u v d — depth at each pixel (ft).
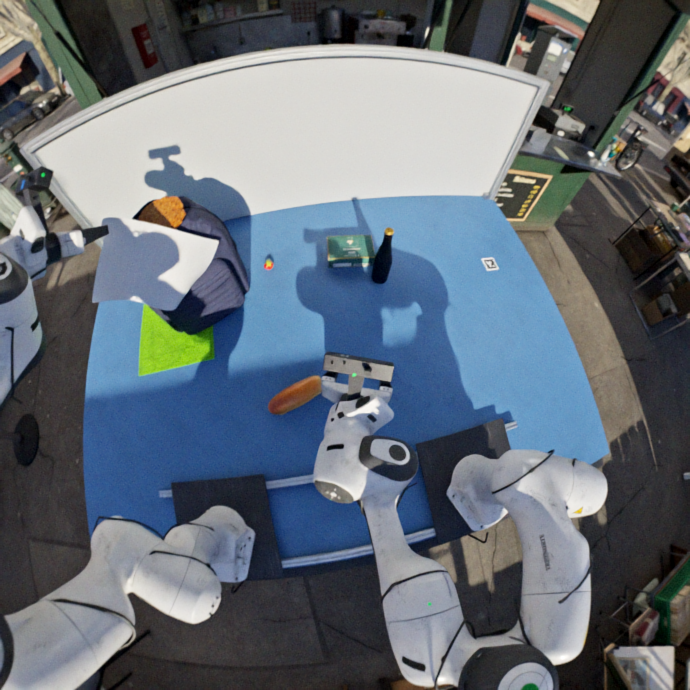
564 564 0.831
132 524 1.134
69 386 4.986
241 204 3.361
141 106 1.743
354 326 2.945
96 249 6.654
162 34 3.288
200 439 2.446
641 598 3.007
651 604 2.444
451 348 2.880
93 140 1.801
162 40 3.368
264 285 3.116
